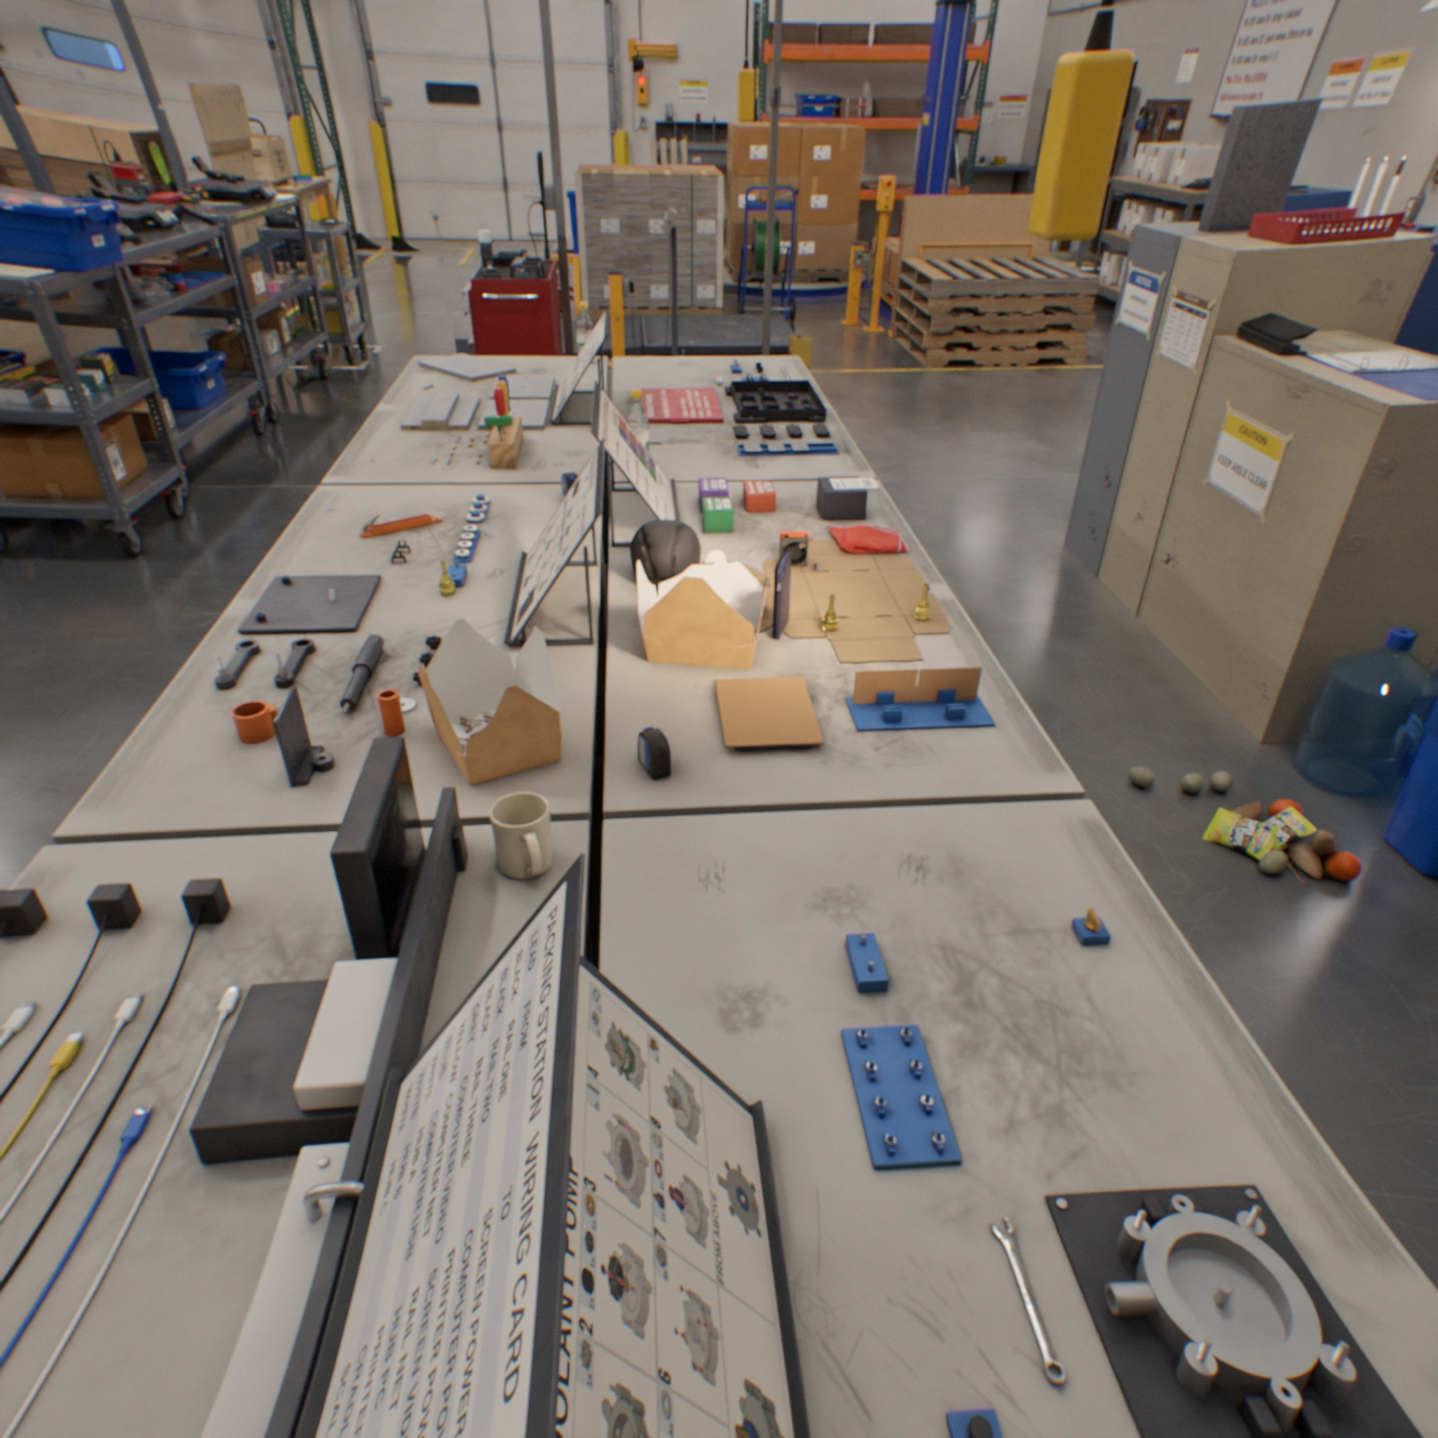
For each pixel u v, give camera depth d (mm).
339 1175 928
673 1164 875
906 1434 835
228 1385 792
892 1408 849
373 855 1153
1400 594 3049
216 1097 1024
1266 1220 992
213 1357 881
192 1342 892
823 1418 842
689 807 1536
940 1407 851
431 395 3507
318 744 1663
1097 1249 959
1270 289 3455
